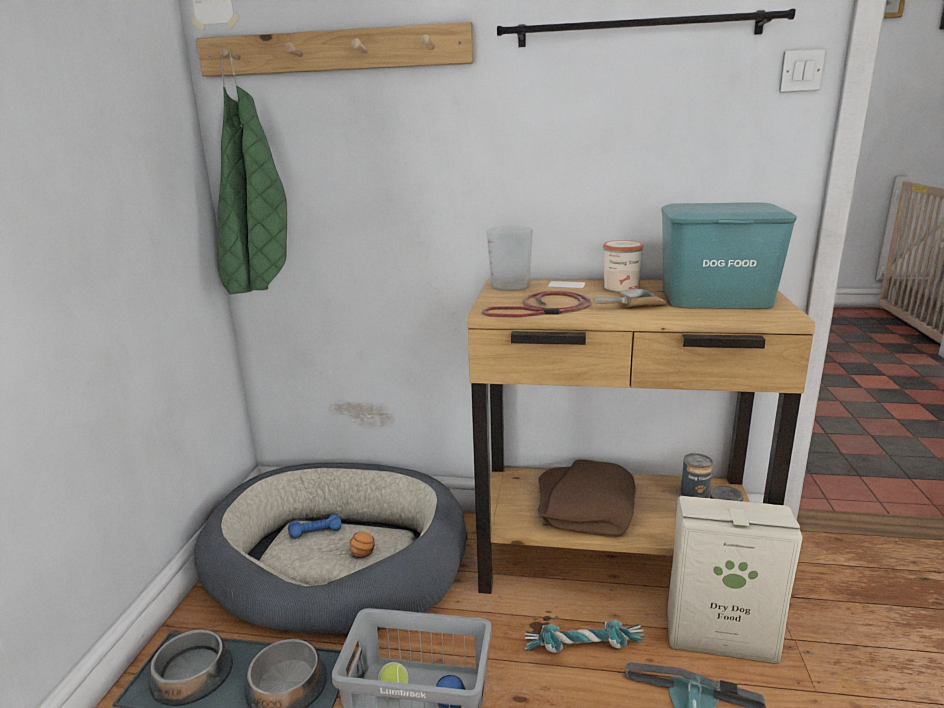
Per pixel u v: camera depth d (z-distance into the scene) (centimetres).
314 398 197.8
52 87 124.5
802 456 177.7
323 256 181.0
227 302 189.6
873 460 223.1
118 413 144.9
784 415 137.2
